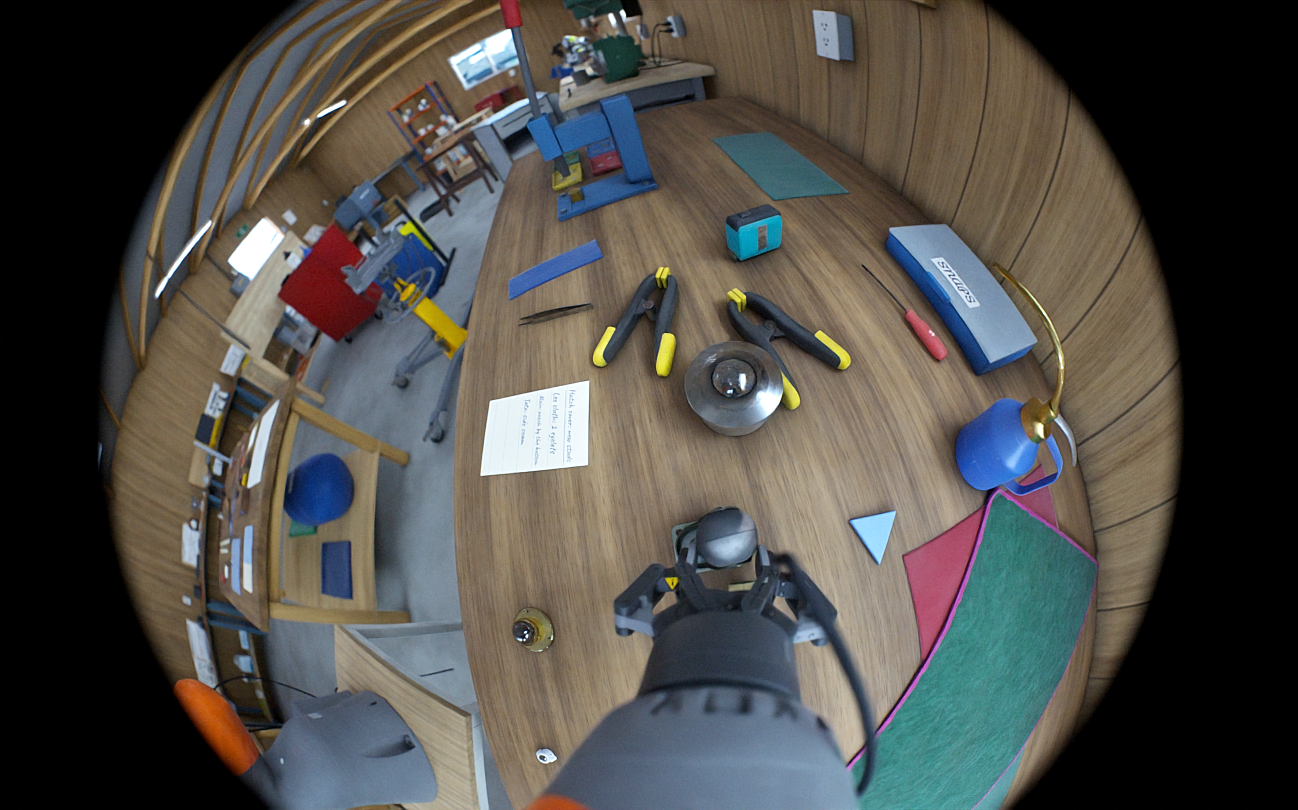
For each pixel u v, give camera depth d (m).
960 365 0.277
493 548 0.339
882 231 0.383
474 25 2.049
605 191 0.571
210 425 1.463
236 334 1.172
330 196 3.620
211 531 1.271
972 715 0.111
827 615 0.068
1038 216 0.144
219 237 1.325
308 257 1.453
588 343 0.421
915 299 0.326
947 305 0.283
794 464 0.297
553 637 0.281
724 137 0.609
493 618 0.304
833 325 0.343
